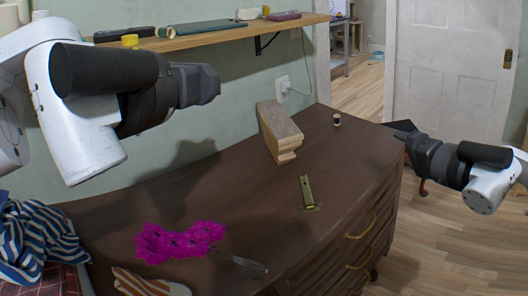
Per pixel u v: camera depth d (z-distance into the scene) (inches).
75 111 3.24
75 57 3.15
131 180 16.04
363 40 191.96
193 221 14.11
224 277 9.23
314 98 43.16
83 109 3.52
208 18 26.51
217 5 27.49
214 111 26.79
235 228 14.77
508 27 53.99
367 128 33.65
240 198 18.66
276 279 10.41
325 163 25.74
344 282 19.74
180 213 14.48
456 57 63.00
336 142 30.13
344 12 137.91
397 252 34.43
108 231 7.73
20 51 2.26
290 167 24.58
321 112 38.29
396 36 76.44
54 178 7.20
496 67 56.08
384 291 24.76
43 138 7.92
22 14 7.29
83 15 14.42
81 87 3.17
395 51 76.64
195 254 10.05
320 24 43.01
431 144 17.03
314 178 23.04
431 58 67.73
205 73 10.64
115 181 14.26
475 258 29.12
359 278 23.52
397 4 75.61
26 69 2.40
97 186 11.99
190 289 6.73
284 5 36.77
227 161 24.04
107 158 3.42
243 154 25.89
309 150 28.14
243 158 25.12
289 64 37.94
